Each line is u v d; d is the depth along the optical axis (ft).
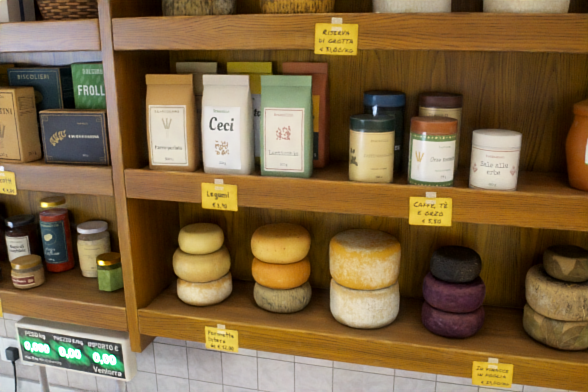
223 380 4.998
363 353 3.668
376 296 3.745
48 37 3.603
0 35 3.690
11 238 4.744
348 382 4.679
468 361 3.498
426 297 3.729
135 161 3.882
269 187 3.507
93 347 4.453
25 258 4.514
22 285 4.415
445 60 3.771
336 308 3.887
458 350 3.498
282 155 3.569
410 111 3.925
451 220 3.278
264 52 4.066
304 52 3.994
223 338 3.905
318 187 3.427
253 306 4.170
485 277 4.121
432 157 3.297
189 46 3.381
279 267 3.927
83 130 3.956
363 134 3.367
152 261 4.222
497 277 4.098
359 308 3.763
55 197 4.751
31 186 3.967
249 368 4.890
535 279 3.547
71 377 5.463
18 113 4.014
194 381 5.084
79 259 4.669
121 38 3.477
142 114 3.929
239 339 3.880
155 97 3.711
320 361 4.690
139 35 3.441
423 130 3.278
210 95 3.640
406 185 3.300
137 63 3.811
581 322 3.465
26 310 4.311
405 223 4.160
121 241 3.900
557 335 3.492
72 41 3.567
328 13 3.130
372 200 3.364
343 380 4.686
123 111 3.686
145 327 4.058
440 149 3.281
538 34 2.885
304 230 4.059
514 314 4.021
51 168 3.880
